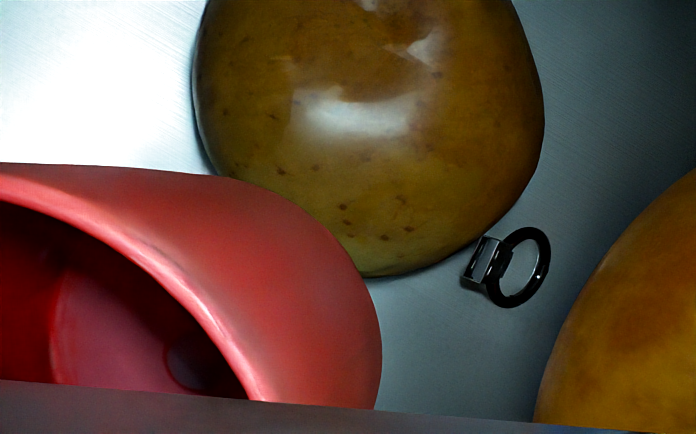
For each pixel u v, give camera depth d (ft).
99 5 1.165
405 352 1.231
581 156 1.262
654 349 1.091
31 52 1.153
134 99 1.173
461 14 0.995
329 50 0.989
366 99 0.985
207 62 1.027
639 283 1.129
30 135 1.155
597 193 1.267
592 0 1.260
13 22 1.150
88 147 1.166
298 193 1.002
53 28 1.157
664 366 1.083
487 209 1.039
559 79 1.256
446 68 0.990
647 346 1.095
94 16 1.164
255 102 0.993
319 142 0.985
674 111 1.281
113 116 1.170
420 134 0.987
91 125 1.166
